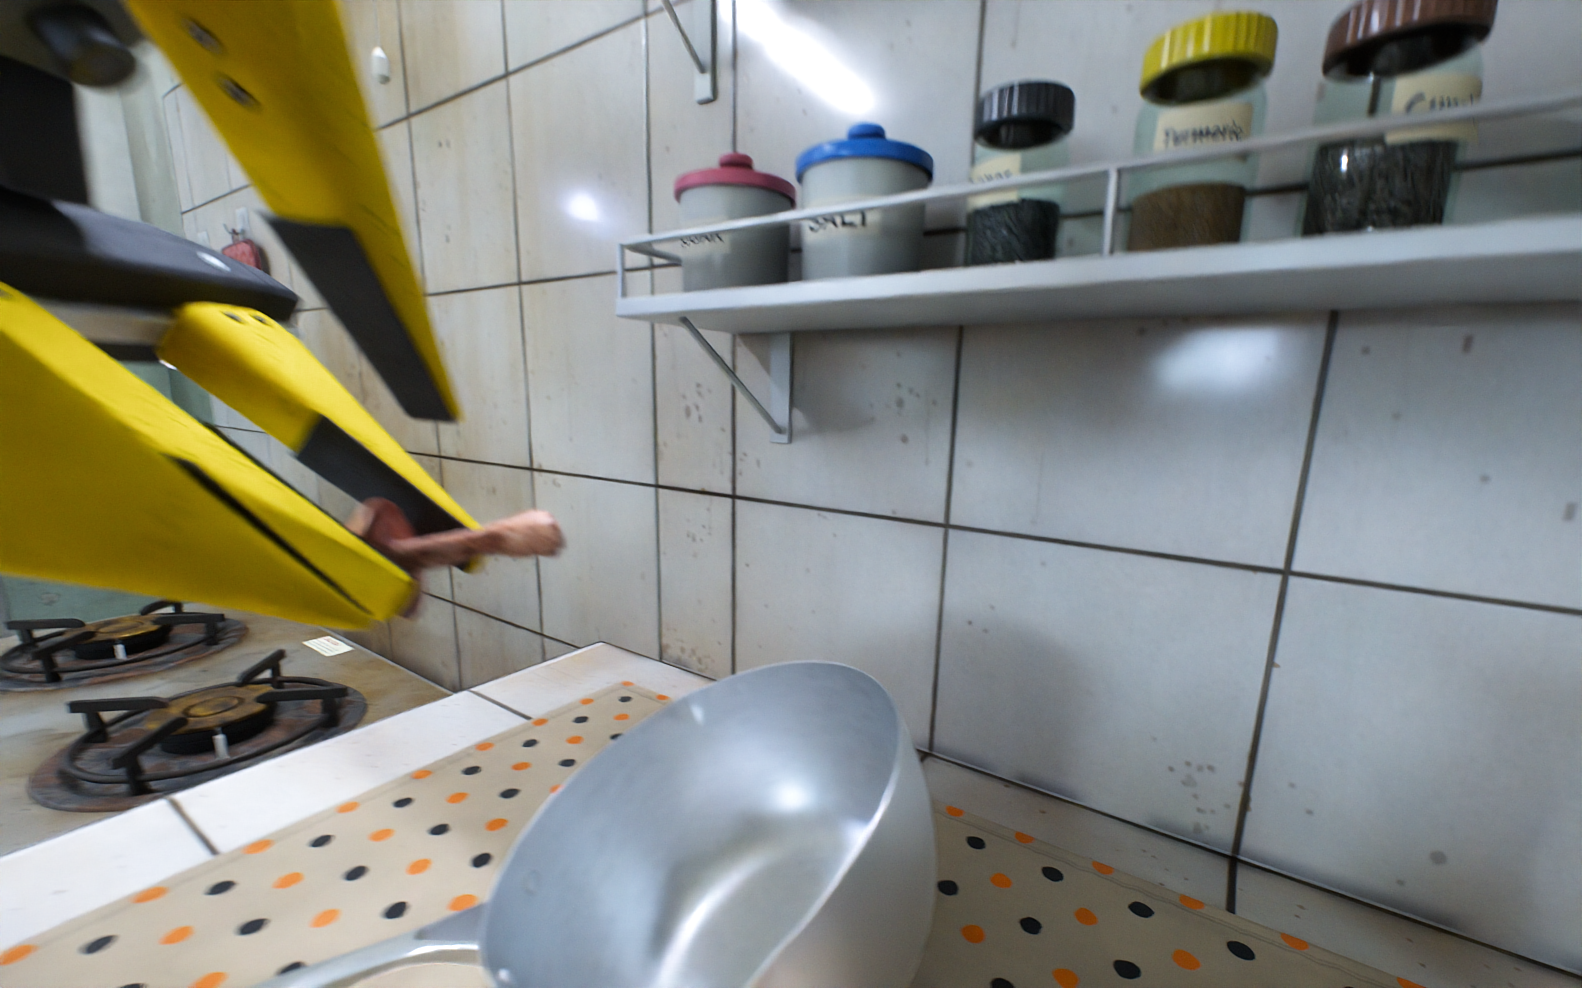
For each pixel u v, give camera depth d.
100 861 0.368
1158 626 0.401
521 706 0.560
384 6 0.756
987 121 0.336
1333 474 0.342
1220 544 0.376
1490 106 0.207
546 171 0.646
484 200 0.709
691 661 0.641
